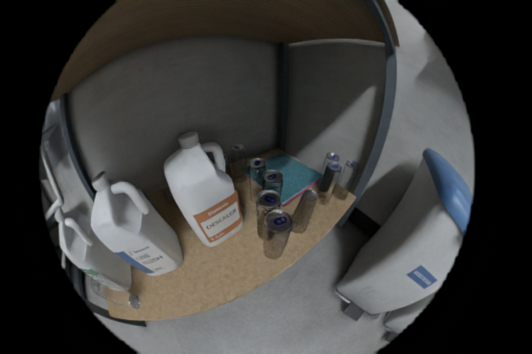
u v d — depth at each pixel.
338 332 0.156
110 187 0.155
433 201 0.080
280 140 0.821
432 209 0.077
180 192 0.219
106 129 0.298
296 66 0.590
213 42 0.391
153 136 0.459
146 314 0.111
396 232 0.194
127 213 0.179
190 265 0.288
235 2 0.152
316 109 0.614
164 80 0.377
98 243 0.135
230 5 0.165
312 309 0.288
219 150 0.312
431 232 0.064
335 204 0.463
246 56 0.503
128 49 0.184
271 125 0.793
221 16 0.220
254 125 0.728
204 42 0.373
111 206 0.141
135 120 0.378
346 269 0.400
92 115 0.219
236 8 0.184
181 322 0.215
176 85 0.418
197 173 0.234
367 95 0.365
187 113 0.505
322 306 0.288
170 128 0.491
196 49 0.375
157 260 0.214
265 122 0.758
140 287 0.180
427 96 0.128
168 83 0.394
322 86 0.527
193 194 0.233
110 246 0.125
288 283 0.401
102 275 0.086
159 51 0.294
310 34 0.344
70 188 0.181
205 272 0.277
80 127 0.183
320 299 0.317
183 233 0.374
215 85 0.510
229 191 0.295
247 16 0.238
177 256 0.275
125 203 0.192
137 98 0.343
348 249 0.481
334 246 0.512
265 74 0.604
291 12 0.200
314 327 0.214
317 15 0.185
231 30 0.342
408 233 0.131
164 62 0.335
